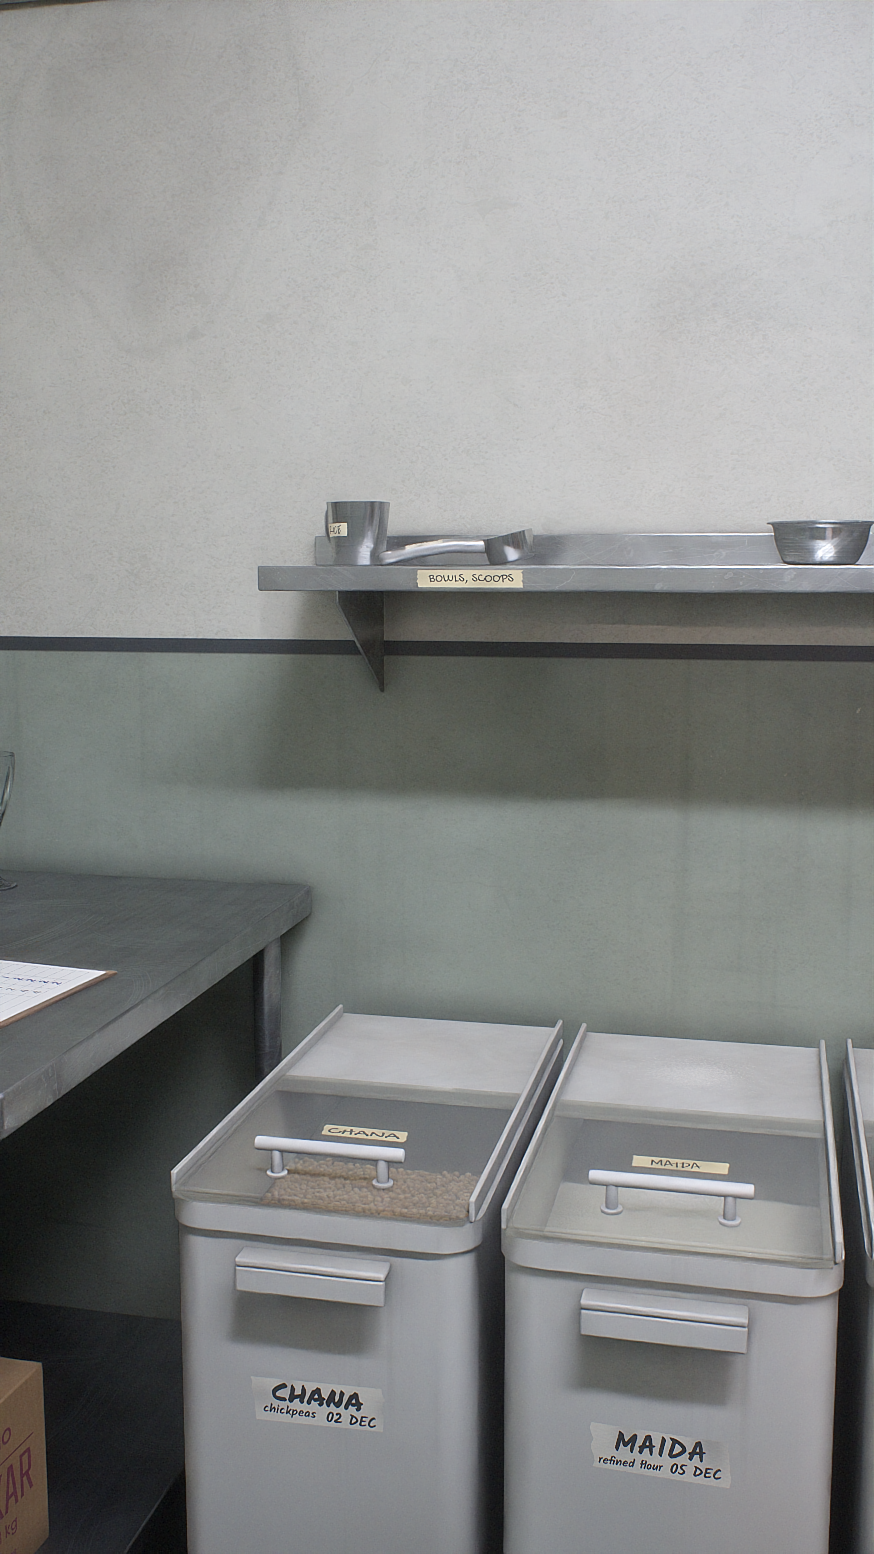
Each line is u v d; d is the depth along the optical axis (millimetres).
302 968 2076
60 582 2081
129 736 2088
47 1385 1955
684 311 1840
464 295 1899
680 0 1792
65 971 1592
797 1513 1347
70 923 1825
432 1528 1442
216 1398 1477
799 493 1838
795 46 1770
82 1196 2207
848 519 1829
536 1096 1737
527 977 2003
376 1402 1437
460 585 1703
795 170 1788
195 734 2065
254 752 2049
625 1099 1703
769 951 1924
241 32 1918
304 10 1896
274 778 2047
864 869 1882
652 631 1902
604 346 1868
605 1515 1390
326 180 1919
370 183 1906
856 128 1767
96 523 2056
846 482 1824
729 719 1895
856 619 1843
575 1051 1836
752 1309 1330
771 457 1840
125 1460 1791
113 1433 1847
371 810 2021
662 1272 1340
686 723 1908
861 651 1846
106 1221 2203
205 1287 1463
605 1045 1895
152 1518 1693
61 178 2000
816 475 1831
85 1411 1895
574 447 1893
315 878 2053
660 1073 1791
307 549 1992
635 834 1943
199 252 1970
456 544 1778
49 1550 1627
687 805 1922
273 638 2020
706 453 1857
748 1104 1687
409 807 2008
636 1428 1371
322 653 2007
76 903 1934
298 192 1929
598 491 1894
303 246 1937
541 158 1854
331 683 2010
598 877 1962
